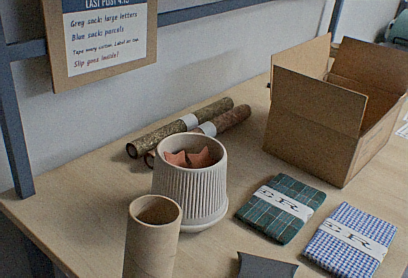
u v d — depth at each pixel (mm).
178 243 740
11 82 687
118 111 1027
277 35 1531
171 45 1083
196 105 1238
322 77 1151
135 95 1052
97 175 898
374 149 1016
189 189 704
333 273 699
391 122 1041
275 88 922
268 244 755
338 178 915
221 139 1073
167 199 452
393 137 1154
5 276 955
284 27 1549
